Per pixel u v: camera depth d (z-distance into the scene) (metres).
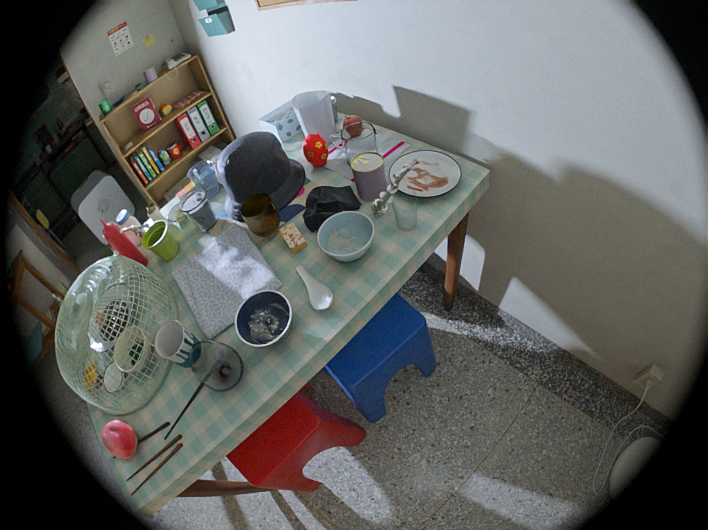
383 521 0.834
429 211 0.721
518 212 0.829
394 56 0.760
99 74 1.322
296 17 0.877
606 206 0.587
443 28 0.598
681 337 0.537
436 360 1.227
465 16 0.537
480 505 0.810
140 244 0.833
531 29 0.457
